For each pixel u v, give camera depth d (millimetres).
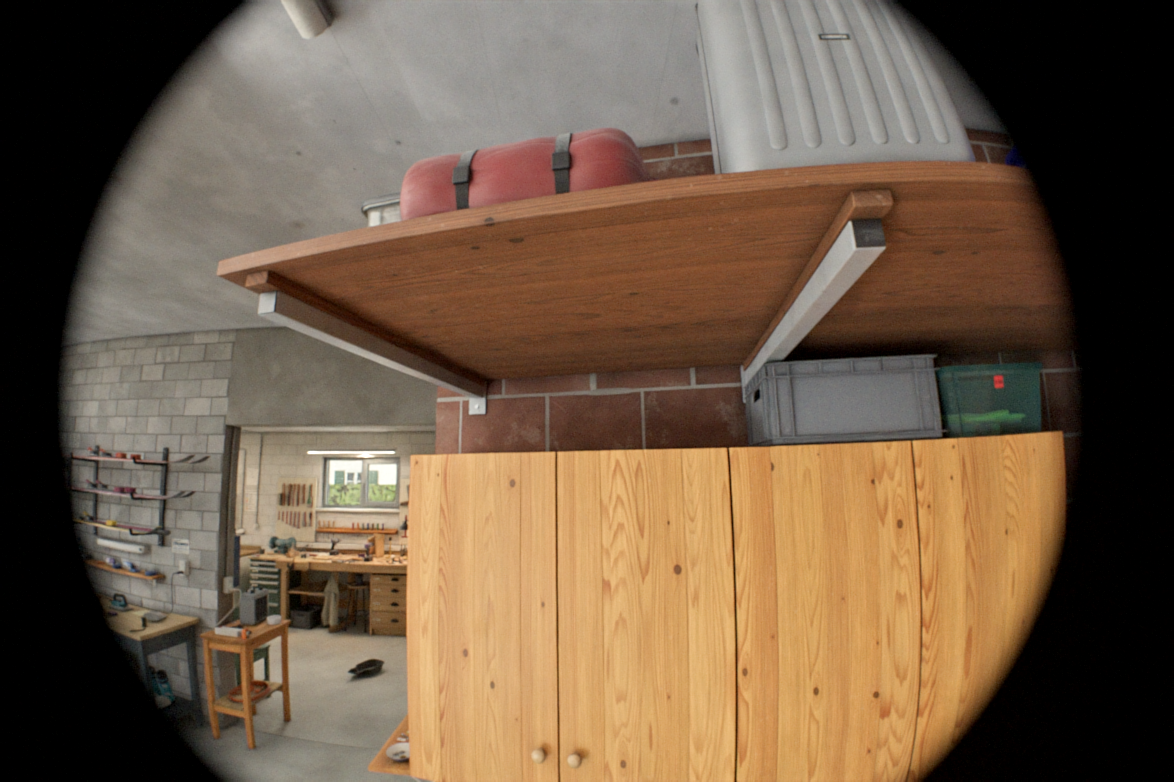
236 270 661
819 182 481
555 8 1002
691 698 927
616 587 1001
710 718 911
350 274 698
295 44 1031
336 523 5988
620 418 1386
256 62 1063
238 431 3289
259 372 3207
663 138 1473
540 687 1001
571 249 637
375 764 1367
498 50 1122
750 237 604
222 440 3130
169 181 1503
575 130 1437
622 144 618
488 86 1245
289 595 5483
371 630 5183
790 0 612
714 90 683
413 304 832
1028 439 846
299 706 3334
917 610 853
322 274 693
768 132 585
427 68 1167
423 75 1190
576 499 1051
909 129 539
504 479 1098
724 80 632
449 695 1043
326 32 1012
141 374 3234
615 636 984
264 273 664
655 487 1016
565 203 546
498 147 667
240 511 6037
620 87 1258
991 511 846
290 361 3215
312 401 3161
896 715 825
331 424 3159
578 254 652
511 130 1431
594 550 1024
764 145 584
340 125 1356
